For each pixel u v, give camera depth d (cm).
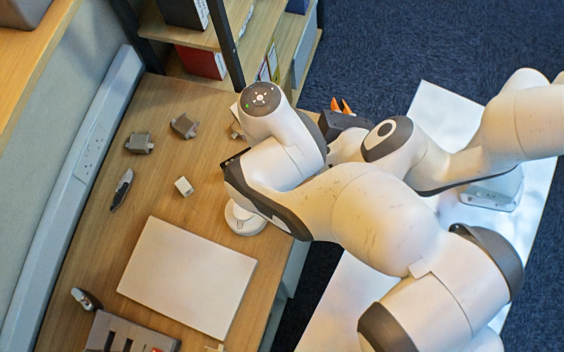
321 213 62.9
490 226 123.0
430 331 50.0
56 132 108.5
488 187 118.1
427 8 245.9
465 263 52.4
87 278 120.6
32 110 97.3
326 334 117.1
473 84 229.2
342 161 94.7
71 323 116.7
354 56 238.1
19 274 105.7
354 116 107.5
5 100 60.7
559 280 194.5
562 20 239.9
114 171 130.1
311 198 64.6
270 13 153.6
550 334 187.0
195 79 147.1
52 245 112.1
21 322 104.0
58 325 116.7
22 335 105.2
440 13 244.4
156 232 121.8
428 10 245.4
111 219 125.6
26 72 61.9
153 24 123.8
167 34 122.3
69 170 113.6
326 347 116.0
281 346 195.4
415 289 52.7
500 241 53.4
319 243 208.8
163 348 105.6
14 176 96.7
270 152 81.1
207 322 113.6
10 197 96.9
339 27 244.5
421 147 85.6
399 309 51.9
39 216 109.6
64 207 113.9
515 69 230.8
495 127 68.5
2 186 93.3
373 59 236.9
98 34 113.5
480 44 236.7
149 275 118.2
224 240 121.9
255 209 77.6
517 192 124.4
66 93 108.1
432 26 241.8
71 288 119.9
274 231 121.8
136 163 130.4
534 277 196.2
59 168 113.6
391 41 239.9
